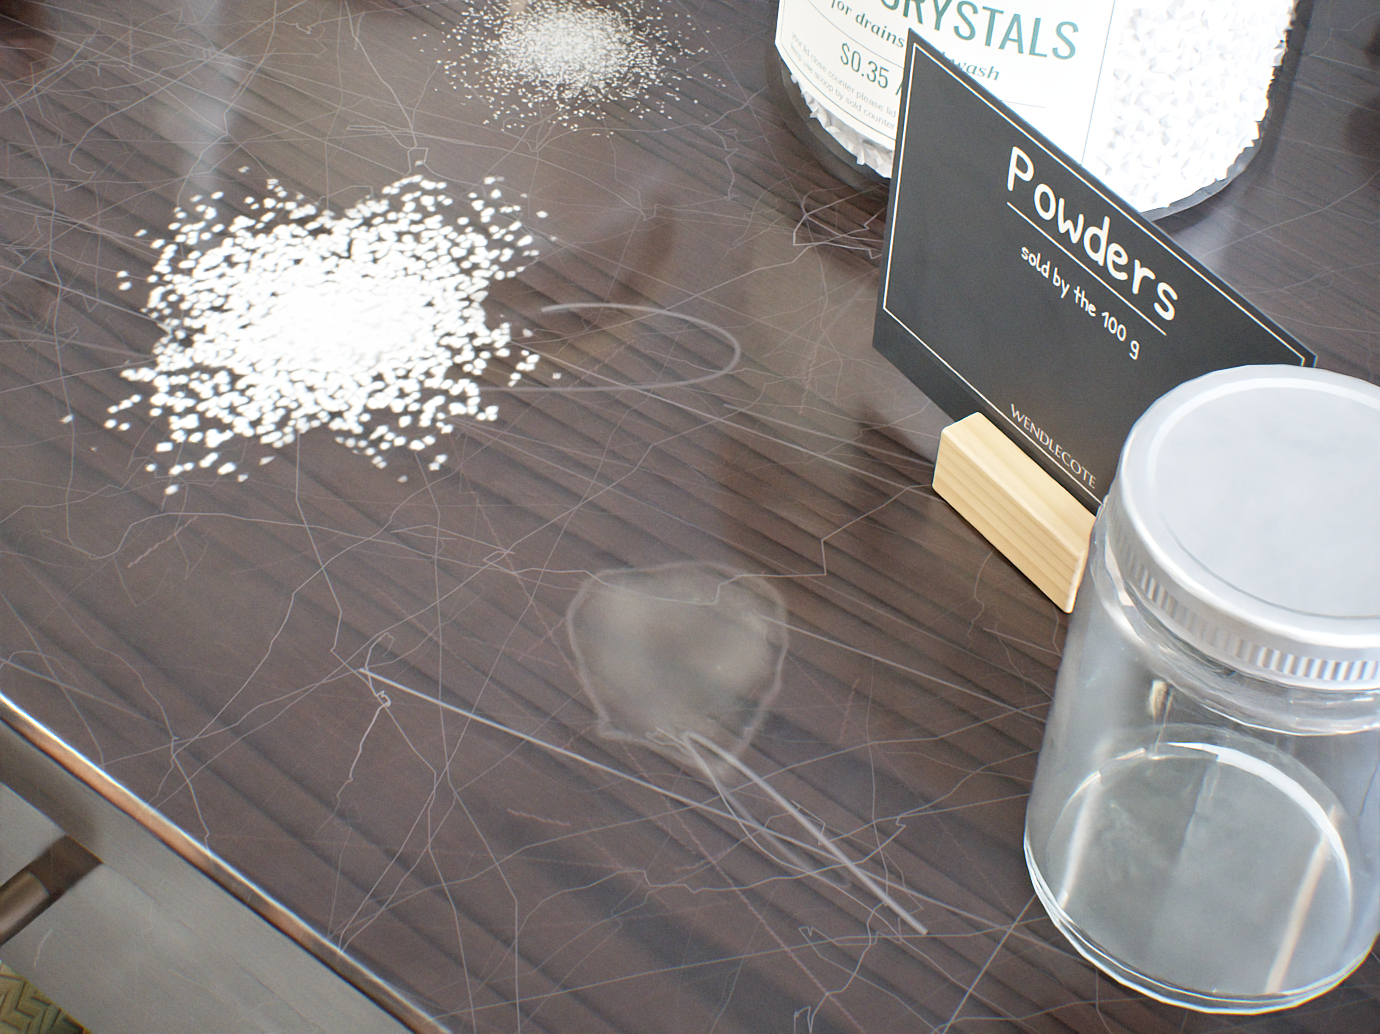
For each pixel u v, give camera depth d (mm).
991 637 600
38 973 646
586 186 700
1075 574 598
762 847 557
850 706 584
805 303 674
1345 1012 537
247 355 649
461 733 573
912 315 633
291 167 699
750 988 533
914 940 543
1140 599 488
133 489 616
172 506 613
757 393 650
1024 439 615
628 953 537
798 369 657
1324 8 774
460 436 634
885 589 608
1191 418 506
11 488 614
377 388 644
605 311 667
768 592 606
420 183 697
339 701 577
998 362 612
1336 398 512
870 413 648
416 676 583
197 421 633
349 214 687
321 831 553
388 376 646
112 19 738
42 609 590
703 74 736
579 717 578
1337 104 743
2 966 1212
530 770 567
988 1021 531
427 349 654
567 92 727
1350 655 471
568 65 735
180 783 560
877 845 559
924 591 609
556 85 729
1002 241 593
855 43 674
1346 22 770
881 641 598
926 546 618
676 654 592
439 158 705
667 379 652
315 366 647
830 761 573
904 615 603
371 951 534
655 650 592
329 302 663
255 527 610
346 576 602
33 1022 1243
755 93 731
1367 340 676
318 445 630
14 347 646
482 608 598
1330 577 480
